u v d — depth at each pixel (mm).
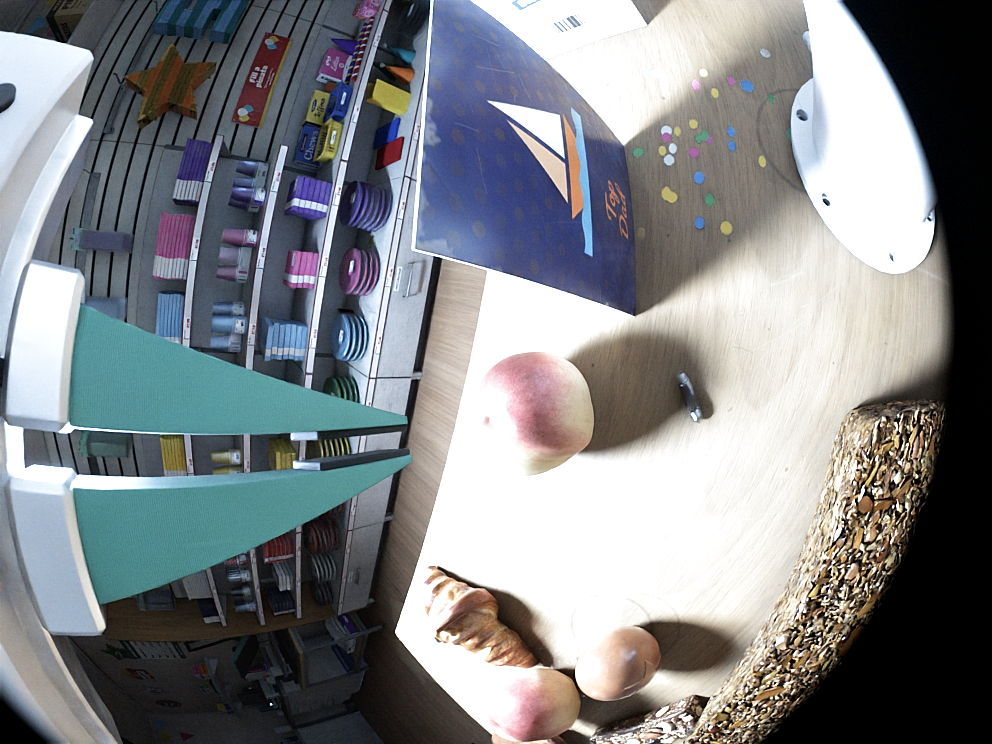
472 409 203
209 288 1467
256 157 1438
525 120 109
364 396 1630
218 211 1406
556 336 231
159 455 1437
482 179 95
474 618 217
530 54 115
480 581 259
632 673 89
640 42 149
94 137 935
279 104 1416
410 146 1451
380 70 1569
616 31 161
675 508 141
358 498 1735
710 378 137
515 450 174
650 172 168
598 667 105
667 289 163
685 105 136
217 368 55
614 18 147
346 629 1925
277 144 1476
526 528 231
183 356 50
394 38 1625
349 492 71
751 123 99
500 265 100
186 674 1596
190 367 51
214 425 52
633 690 81
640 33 147
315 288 1439
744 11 61
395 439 1786
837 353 67
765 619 56
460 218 90
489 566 254
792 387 92
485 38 97
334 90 1404
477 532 273
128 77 825
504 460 181
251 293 1281
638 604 138
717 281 136
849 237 53
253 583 1519
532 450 168
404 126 1502
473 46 93
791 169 83
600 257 145
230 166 1380
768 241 106
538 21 181
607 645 116
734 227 124
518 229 106
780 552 71
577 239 131
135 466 1358
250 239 1257
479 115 94
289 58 1355
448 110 87
